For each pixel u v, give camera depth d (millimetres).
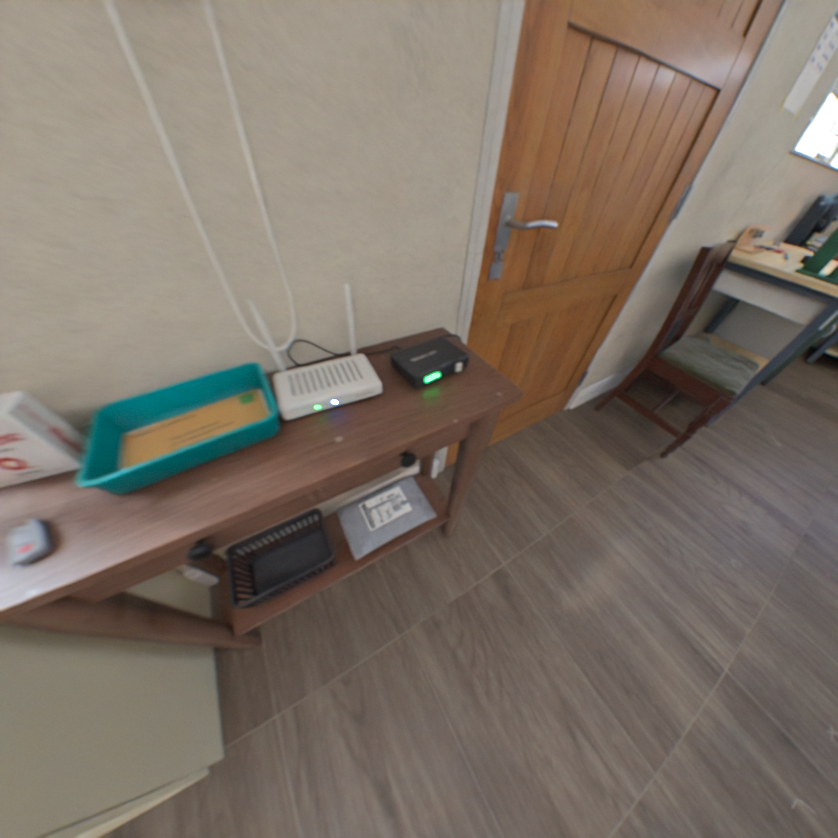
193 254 390
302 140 369
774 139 933
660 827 598
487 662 840
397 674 814
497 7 367
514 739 720
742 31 584
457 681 807
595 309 1098
